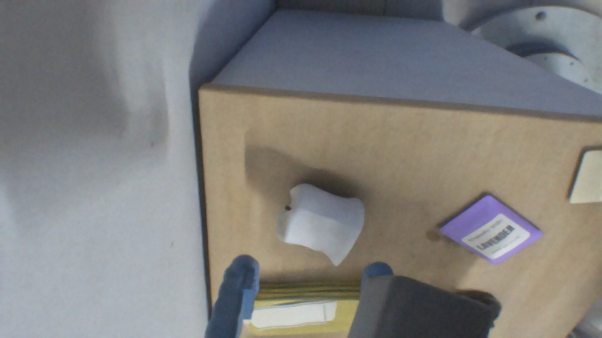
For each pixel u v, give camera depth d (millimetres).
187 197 415
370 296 91
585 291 484
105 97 225
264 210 442
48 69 172
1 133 148
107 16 217
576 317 514
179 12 333
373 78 468
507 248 430
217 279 516
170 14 313
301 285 505
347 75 473
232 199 436
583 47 1056
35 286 178
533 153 378
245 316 241
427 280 490
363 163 397
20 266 166
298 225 361
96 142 221
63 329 204
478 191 408
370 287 94
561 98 448
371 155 391
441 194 413
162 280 363
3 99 148
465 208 421
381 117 367
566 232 432
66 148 192
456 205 420
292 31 741
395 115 365
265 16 919
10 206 157
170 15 313
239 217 451
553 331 534
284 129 381
